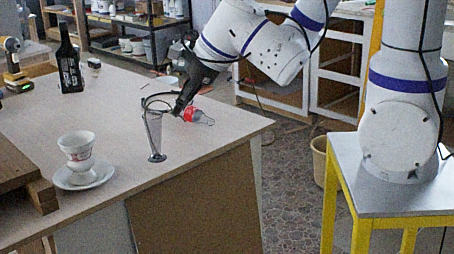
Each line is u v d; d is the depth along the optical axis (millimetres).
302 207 2630
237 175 1435
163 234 1272
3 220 1021
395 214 1039
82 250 1126
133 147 1334
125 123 1494
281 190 2801
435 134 882
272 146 3333
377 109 910
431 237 2324
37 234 980
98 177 1172
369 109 924
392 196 1091
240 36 1021
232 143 1343
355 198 1092
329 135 1406
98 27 6597
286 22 1118
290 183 2869
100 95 1746
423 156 907
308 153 3214
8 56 1795
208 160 1343
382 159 948
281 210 2612
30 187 1036
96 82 1891
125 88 1805
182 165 1229
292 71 1005
